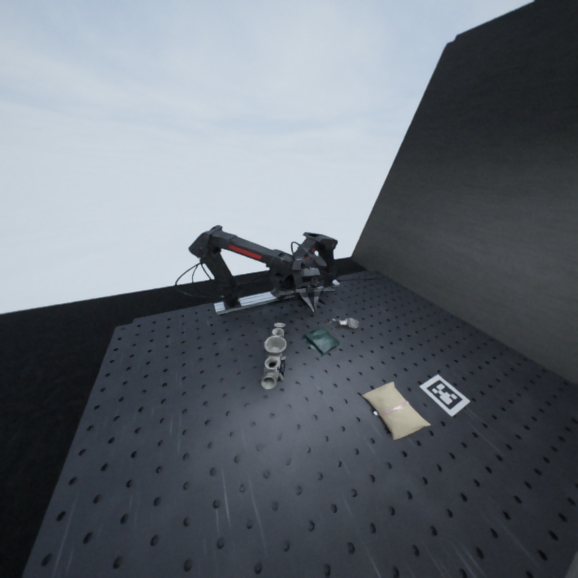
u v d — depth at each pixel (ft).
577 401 1.760
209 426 1.442
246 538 1.023
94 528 1.024
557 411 1.674
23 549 2.224
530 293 4.373
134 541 0.996
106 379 1.700
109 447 1.309
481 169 4.485
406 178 6.079
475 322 5.549
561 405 1.721
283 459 1.304
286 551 0.995
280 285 2.088
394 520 1.103
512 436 1.494
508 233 4.402
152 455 1.285
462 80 4.330
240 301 2.624
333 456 1.332
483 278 5.071
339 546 1.017
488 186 4.465
